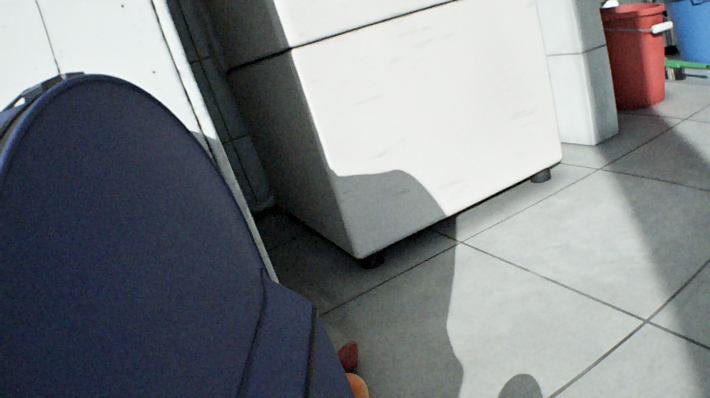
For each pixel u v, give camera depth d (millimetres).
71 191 177
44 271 150
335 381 374
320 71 650
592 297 553
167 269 219
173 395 192
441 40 720
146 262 203
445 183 780
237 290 299
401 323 617
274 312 346
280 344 320
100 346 162
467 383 488
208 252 272
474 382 486
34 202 156
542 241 704
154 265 209
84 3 376
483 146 798
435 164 764
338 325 655
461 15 726
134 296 188
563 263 636
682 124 968
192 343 222
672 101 1131
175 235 237
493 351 520
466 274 681
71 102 197
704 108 1021
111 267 181
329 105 666
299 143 753
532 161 853
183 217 253
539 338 517
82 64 389
